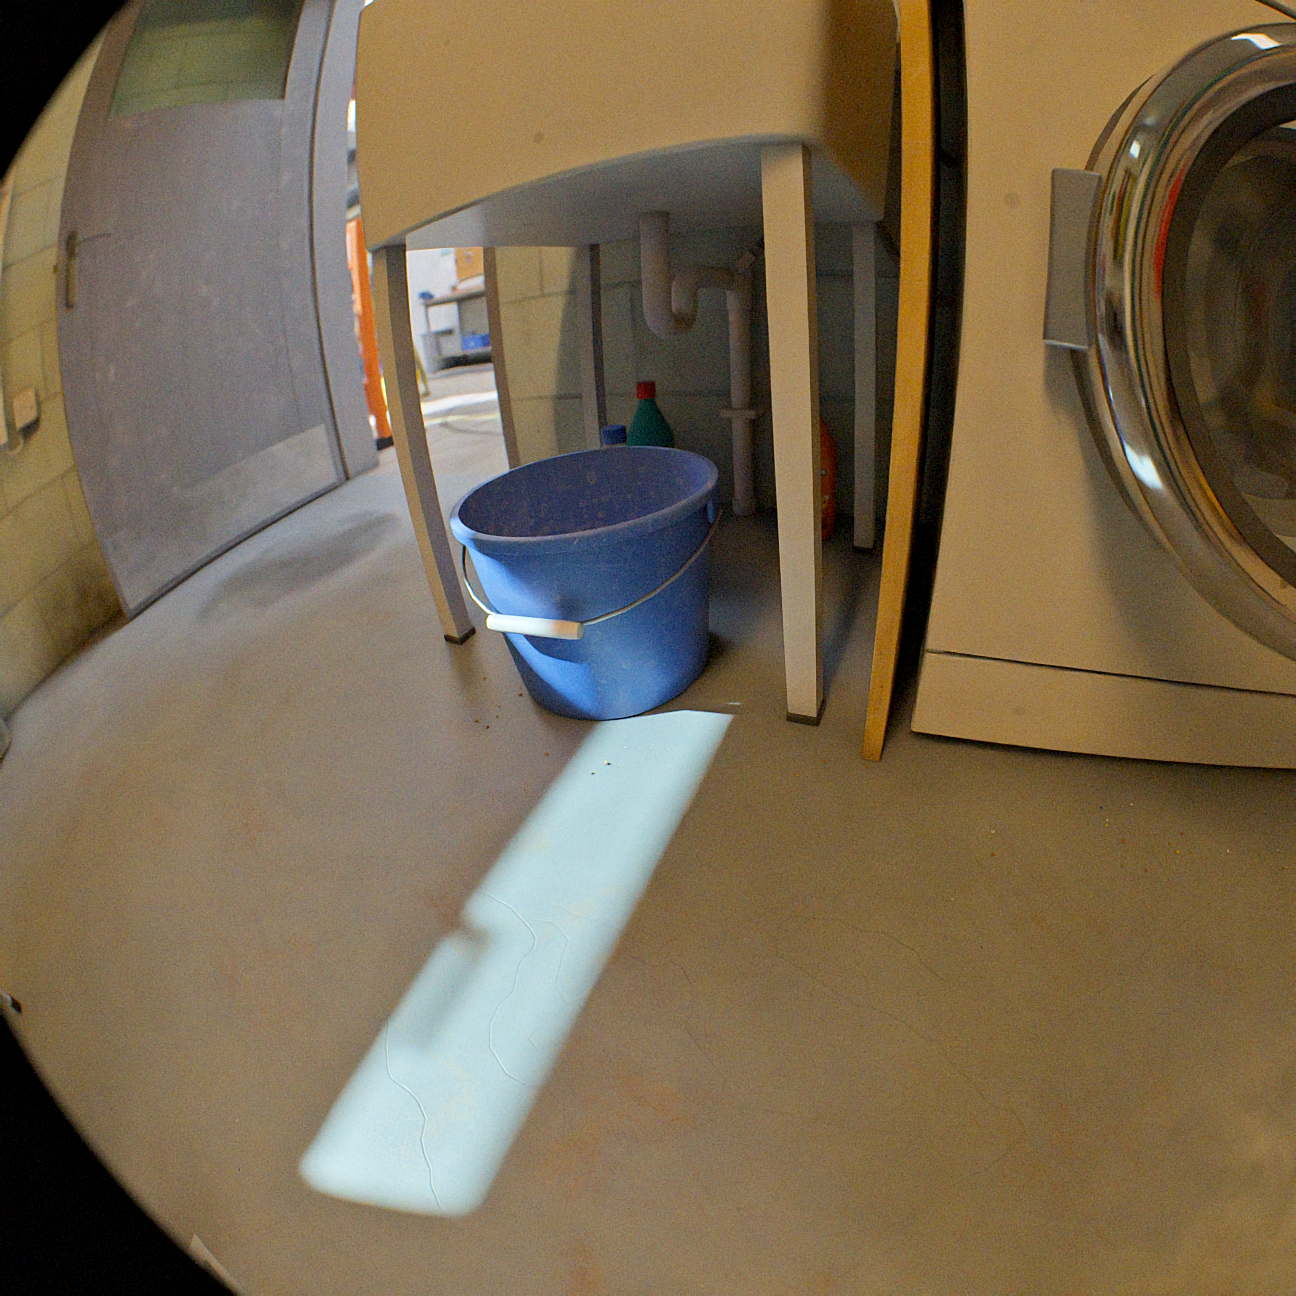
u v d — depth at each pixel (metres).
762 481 1.050
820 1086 0.253
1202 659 0.396
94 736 0.357
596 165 0.316
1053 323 0.290
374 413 1.758
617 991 0.307
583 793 0.467
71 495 0.487
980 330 0.330
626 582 0.472
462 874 0.374
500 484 0.579
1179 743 0.446
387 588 0.802
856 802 0.467
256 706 0.512
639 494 0.677
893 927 0.359
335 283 1.180
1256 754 0.425
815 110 0.278
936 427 0.910
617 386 1.023
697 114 0.281
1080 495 0.366
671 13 0.232
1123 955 0.310
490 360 5.651
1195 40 0.160
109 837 0.243
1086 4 0.175
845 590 0.793
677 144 0.298
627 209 0.500
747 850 0.423
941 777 0.489
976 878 0.391
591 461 0.654
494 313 0.997
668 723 0.554
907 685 0.608
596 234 0.649
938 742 0.529
